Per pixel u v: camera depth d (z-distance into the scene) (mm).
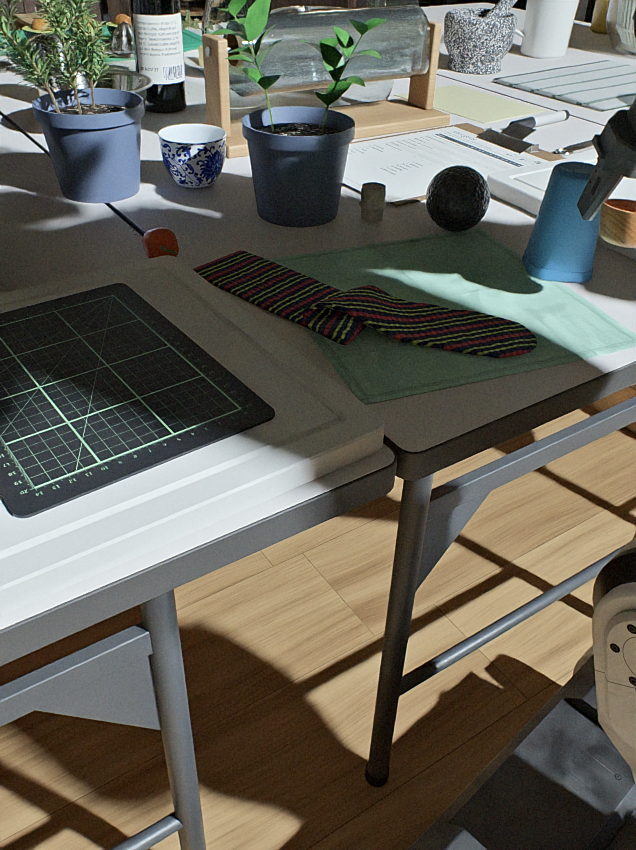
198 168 882
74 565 401
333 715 1172
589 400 605
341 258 759
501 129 1162
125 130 828
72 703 638
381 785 1081
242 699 1189
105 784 1074
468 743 1140
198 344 578
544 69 1530
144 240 727
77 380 530
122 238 786
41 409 500
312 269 737
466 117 1209
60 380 529
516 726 1166
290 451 476
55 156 839
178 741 736
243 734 1142
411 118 1138
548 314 675
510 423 555
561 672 1247
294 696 1196
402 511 778
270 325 646
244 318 614
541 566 1437
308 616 1325
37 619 393
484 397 567
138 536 418
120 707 677
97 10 4008
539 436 1769
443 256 771
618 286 728
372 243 794
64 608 400
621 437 1775
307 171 780
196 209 857
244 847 1010
